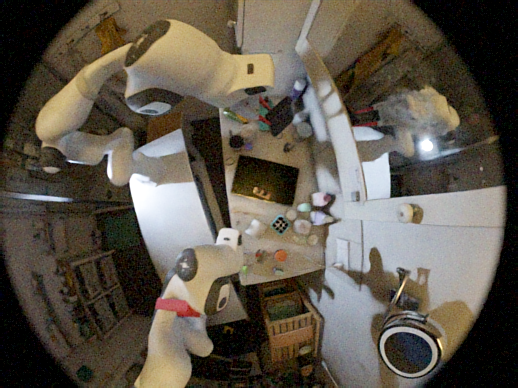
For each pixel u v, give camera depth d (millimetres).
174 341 252
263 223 763
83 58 241
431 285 159
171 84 142
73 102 115
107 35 224
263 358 1239
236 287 1559
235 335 1381
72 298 567
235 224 755
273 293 1330
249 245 753
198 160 1398
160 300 309
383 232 372
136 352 748
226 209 1598
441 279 131
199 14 408
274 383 895
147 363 158
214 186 1603
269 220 766
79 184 1194
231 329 1429
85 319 596
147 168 661
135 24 298
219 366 802
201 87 168
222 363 807
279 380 911
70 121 132
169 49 92
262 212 766
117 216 1498
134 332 1054
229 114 732
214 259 312
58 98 81
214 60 137
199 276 272
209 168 1609
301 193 783
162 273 803
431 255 183
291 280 1377
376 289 376
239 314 817
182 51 102
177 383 143
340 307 597
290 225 771
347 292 555
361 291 458
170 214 827
